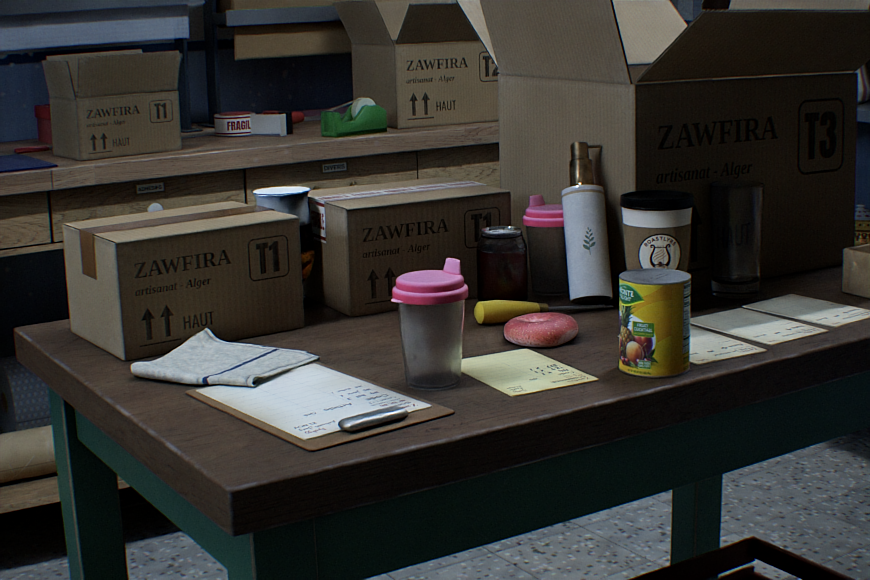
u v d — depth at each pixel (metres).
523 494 1.323
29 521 3.170
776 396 1.451
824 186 1.871
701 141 1.736
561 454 1.295
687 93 1.711
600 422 1.314
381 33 3.183
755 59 1.714
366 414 1.253
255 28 3.373
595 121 1.747
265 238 1.587
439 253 1.732
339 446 1.206
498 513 1.310
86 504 1.677
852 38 1.748
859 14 1.679
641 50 2.084
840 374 1.505
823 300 1.697
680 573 2.039
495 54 1.914
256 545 1.162
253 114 3.172
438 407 1.302
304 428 1.245
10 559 2.944
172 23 3.486
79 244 1.574
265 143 2.987
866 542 2.904
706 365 1.427
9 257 3.352
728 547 2.090
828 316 1.614
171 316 1.531
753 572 2.130
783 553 2.056
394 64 3.173
